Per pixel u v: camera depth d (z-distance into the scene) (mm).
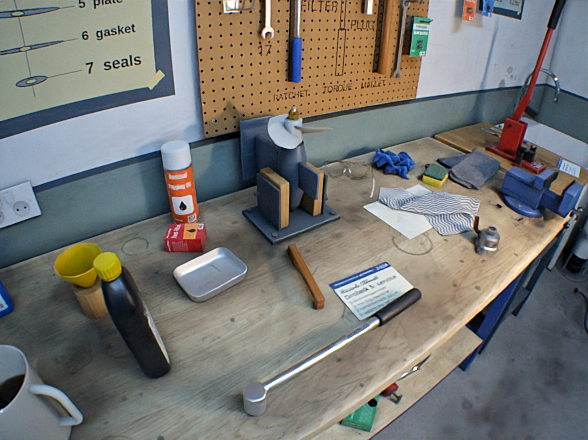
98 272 394
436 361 1256
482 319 1722
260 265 745
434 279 718
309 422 466
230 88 823
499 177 1126
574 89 1826
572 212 835
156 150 815
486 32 1334
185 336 586
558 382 1354
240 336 593
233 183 994
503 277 720
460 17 1193
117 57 657
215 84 796
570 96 1864
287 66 880
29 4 502
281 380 481
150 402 475
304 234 838
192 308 640
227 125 869
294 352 570
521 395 1326
